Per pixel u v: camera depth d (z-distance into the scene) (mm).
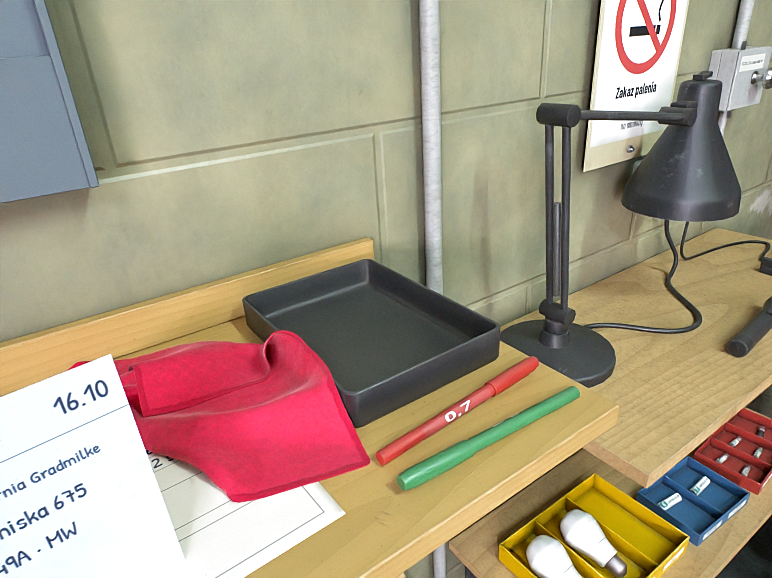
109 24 380
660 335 718
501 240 706
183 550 275
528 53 624
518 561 796
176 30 406
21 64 329
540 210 732
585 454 1034
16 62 327
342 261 553
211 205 466
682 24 754
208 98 435
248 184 479
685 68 824
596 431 354
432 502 295
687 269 901
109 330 439
